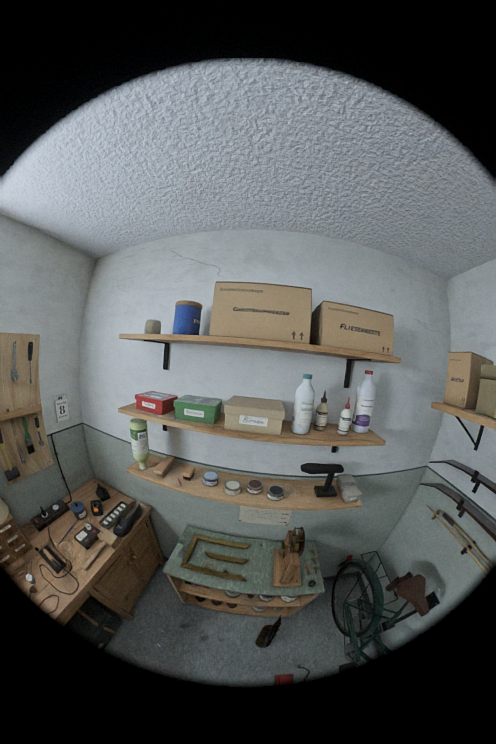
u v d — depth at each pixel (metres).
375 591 0.298
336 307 0.541
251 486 0.683
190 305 0.635
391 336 0.521
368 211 0.437
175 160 0.295
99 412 0.914
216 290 0.577
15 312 0.372
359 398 0.637
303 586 0.467
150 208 0.527
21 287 0.368
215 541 0.777
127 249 0.821
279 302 0.564
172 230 0.725
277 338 0.573
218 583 0.493
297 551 0.548
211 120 0.152
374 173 0.247
